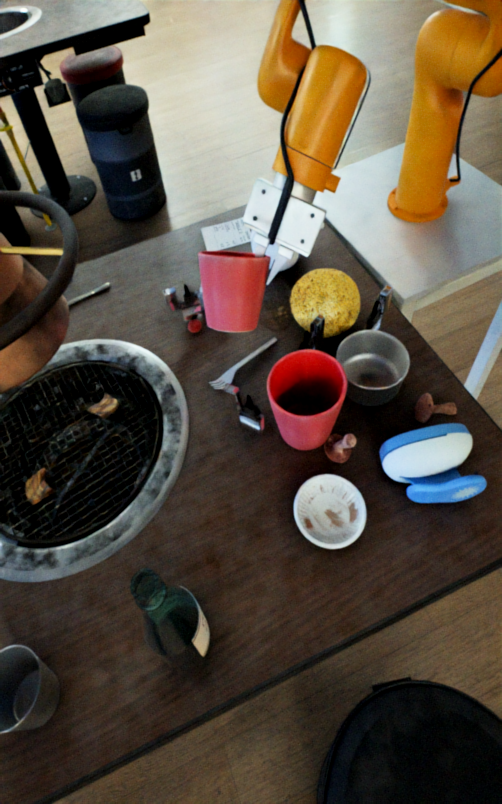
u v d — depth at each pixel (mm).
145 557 600
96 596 580
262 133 2661
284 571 571
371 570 561
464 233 934
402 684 737
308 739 1076
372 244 947
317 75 529
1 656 491
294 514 588
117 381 846
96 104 2036
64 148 2829
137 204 2262
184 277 902
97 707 513
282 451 664
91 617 567
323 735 1077
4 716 495
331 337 774
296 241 614
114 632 554
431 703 712
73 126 2984
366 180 1074
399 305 874
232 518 617
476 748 674
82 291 913
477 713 702
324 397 673
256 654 524
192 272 907
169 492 647
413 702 715
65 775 482
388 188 1047
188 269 914
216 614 552
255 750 1075
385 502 606
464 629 1164
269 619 543
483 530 572
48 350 512
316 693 1124
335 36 3310
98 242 2253
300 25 3501
